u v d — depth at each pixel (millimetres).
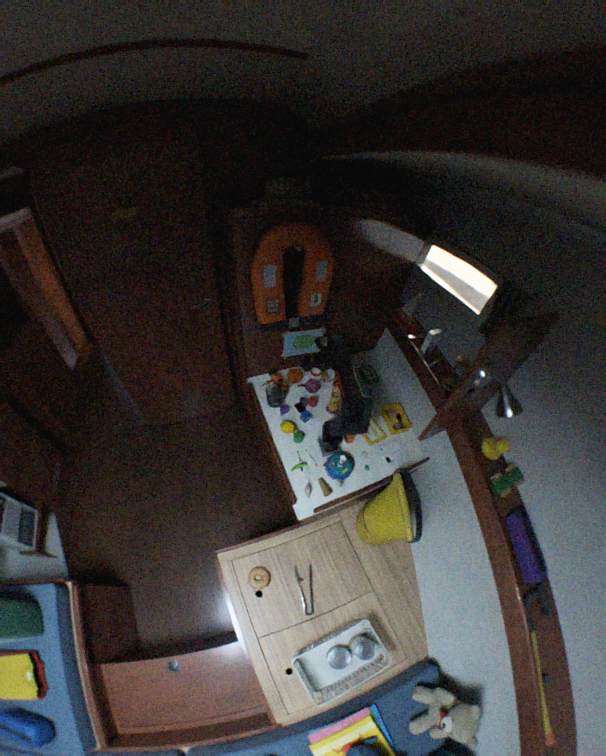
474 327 807
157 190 827
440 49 152
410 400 1168
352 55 261
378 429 1109
